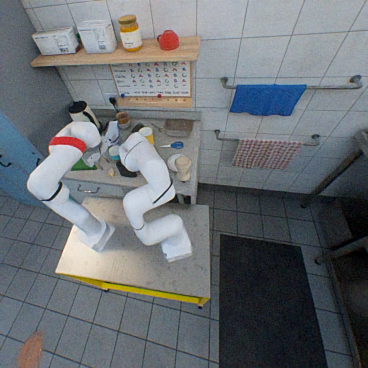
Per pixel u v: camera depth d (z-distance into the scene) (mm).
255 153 1324
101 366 1278
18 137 1072
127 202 622
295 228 1630
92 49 948
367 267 1252
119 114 1324
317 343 1209
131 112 1375
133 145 783
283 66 952
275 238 1604
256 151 1308
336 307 1300
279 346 1223
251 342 1249
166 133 1276
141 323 1384
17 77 983
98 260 963
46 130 1192
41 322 1468
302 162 1421
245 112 1199
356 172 1386
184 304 1417
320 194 1666
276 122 1206
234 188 1861
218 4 820
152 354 1279
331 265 1289
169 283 863
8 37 925
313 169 1452
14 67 964
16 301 1577
